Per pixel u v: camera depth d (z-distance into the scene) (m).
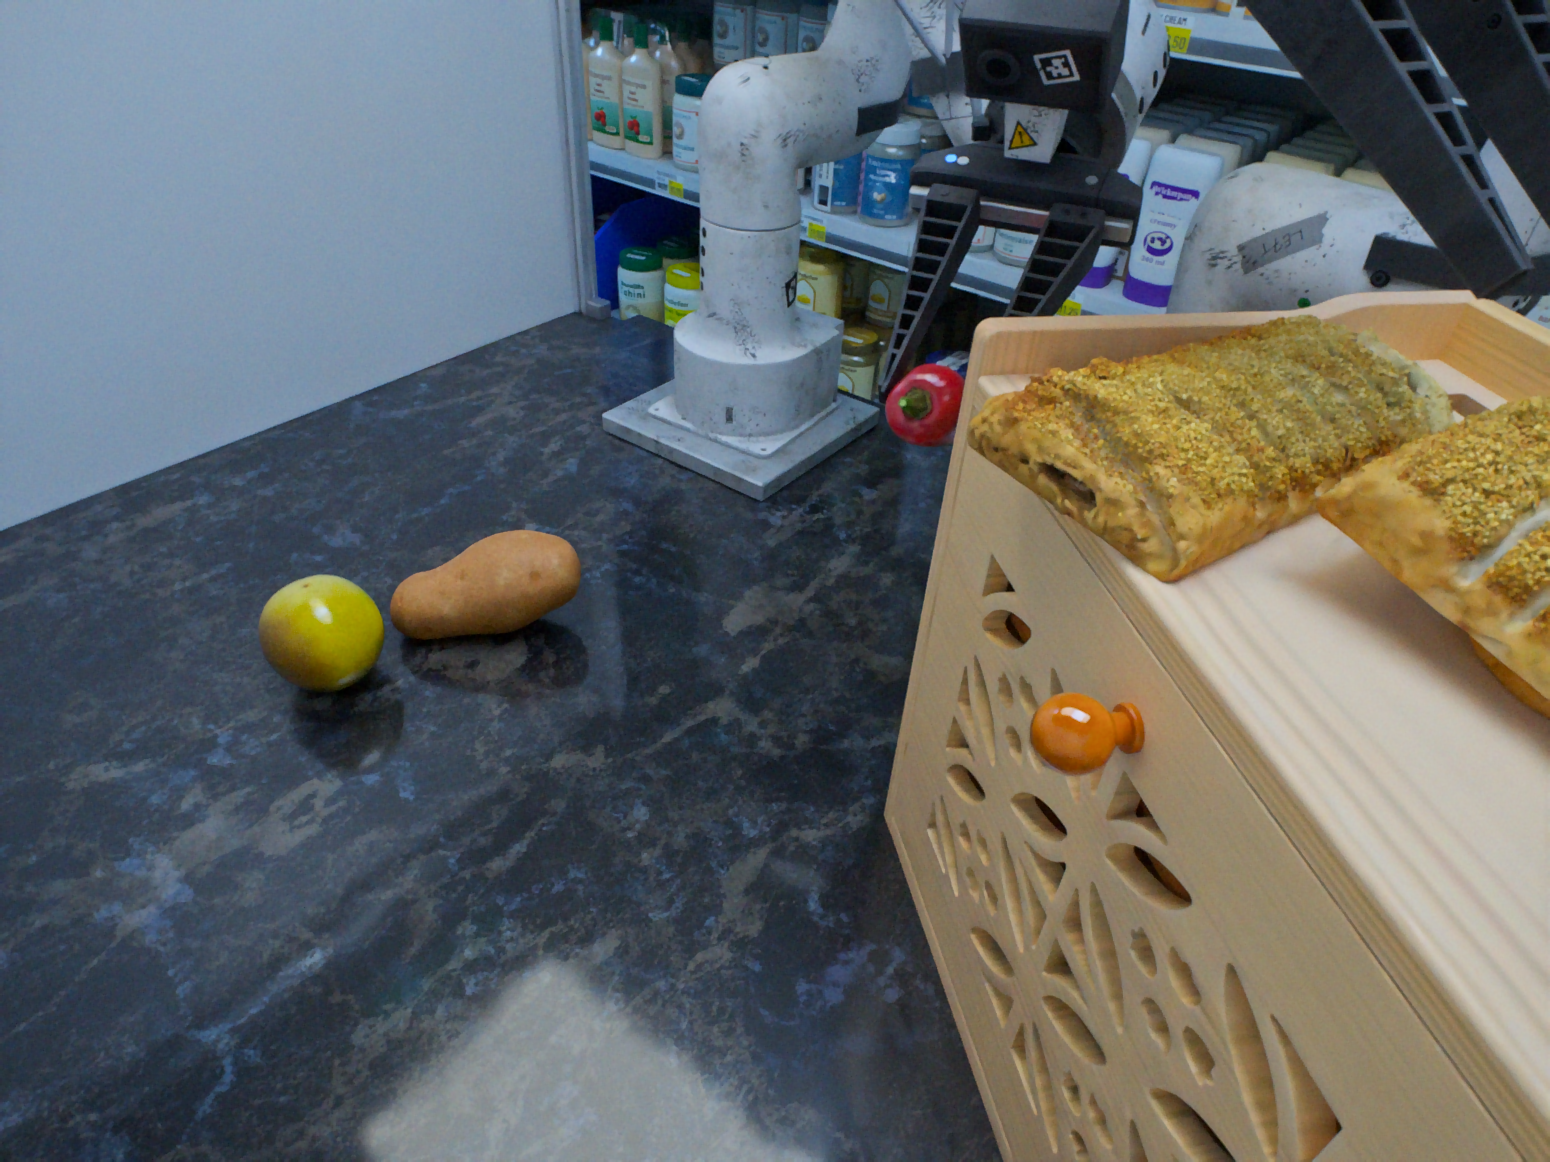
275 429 0.843
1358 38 0.236
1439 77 0.235
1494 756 0.225
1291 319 0.354
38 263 0.661
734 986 0.462
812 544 0.752
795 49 1.517
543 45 0.909
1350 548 0.290
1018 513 0.344
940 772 0.448
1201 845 0.251
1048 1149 0.360
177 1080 0.414
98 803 0.525
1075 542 0.305
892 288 1.578
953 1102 0.425
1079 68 0.420
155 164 0.693
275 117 0.745
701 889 0.503
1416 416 0.314
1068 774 0.273
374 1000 0.447
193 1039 0.428
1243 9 1.032
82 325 0.697
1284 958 0.223
